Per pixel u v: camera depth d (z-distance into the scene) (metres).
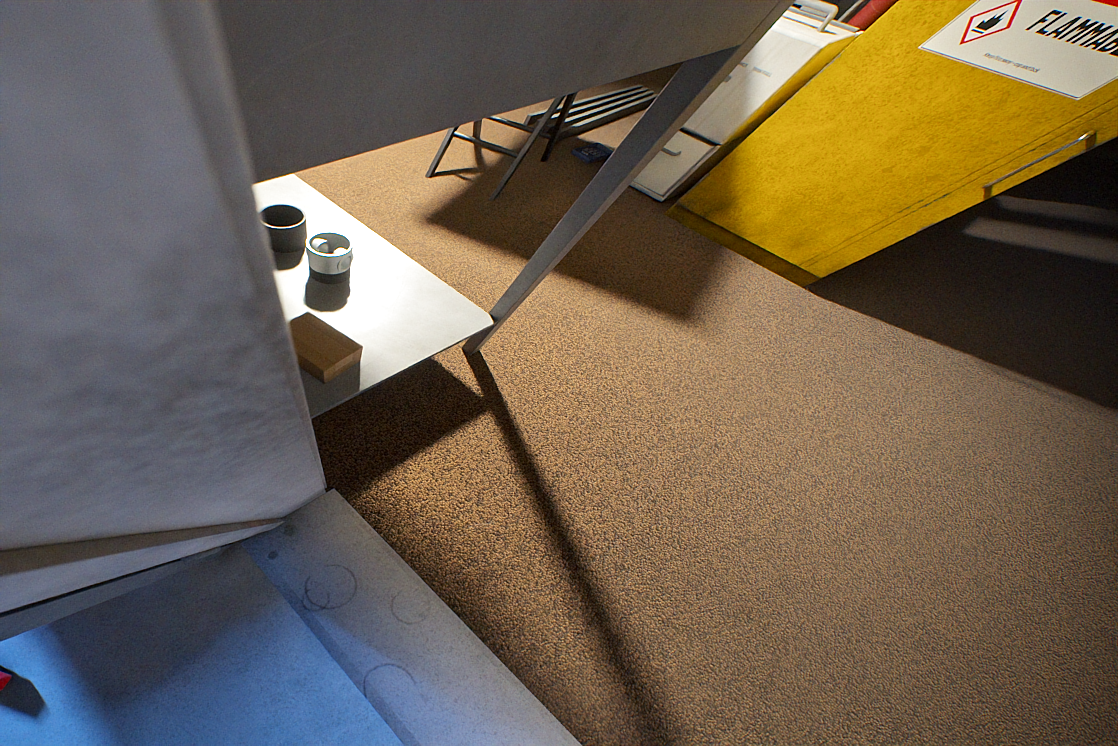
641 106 1.776
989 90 0.809
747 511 0.881
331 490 0.838
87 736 0.622
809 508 0.894
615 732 0.670
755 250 1.288
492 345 1.063
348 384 0.751
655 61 0.300
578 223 0.574
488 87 0.232
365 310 0.845
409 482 0.860
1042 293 1.337
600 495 0.875
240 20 0.139
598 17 0.229
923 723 0.707
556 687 0.695
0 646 0.670
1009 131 0.824
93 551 0.157
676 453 0.940
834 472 0.944
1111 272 1.424
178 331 0.070
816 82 0.960
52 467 0.090
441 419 0.942
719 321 1.166
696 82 0.386
